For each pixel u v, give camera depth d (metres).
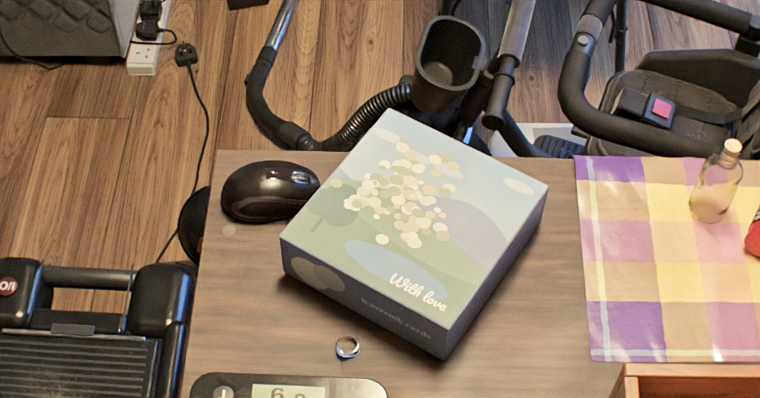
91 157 2.277
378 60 2.439
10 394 1.329
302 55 2.451
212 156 2.275
